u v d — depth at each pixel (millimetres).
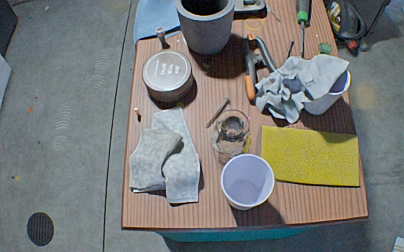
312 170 571
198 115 628
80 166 1481
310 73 539
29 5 1983
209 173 580
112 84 1666
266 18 728
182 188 549
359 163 580
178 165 549
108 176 1460
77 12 1907
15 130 1566
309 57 681
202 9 664
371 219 1347
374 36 1786
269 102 603
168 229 545
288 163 578
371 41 1769
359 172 573
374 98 1607
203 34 598
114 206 1401
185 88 622
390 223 1331
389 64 1700
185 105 637
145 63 623
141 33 708
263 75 663
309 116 623
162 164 546
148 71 615
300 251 1305
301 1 713
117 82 1677
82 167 1479
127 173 582
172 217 548
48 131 1560
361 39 1692
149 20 716
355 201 550
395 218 1340
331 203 551
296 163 578
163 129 602
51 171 1470
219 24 579
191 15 563
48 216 1373
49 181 1448
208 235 900
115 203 1407
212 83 657
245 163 509
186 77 608
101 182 1448
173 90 599
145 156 555
